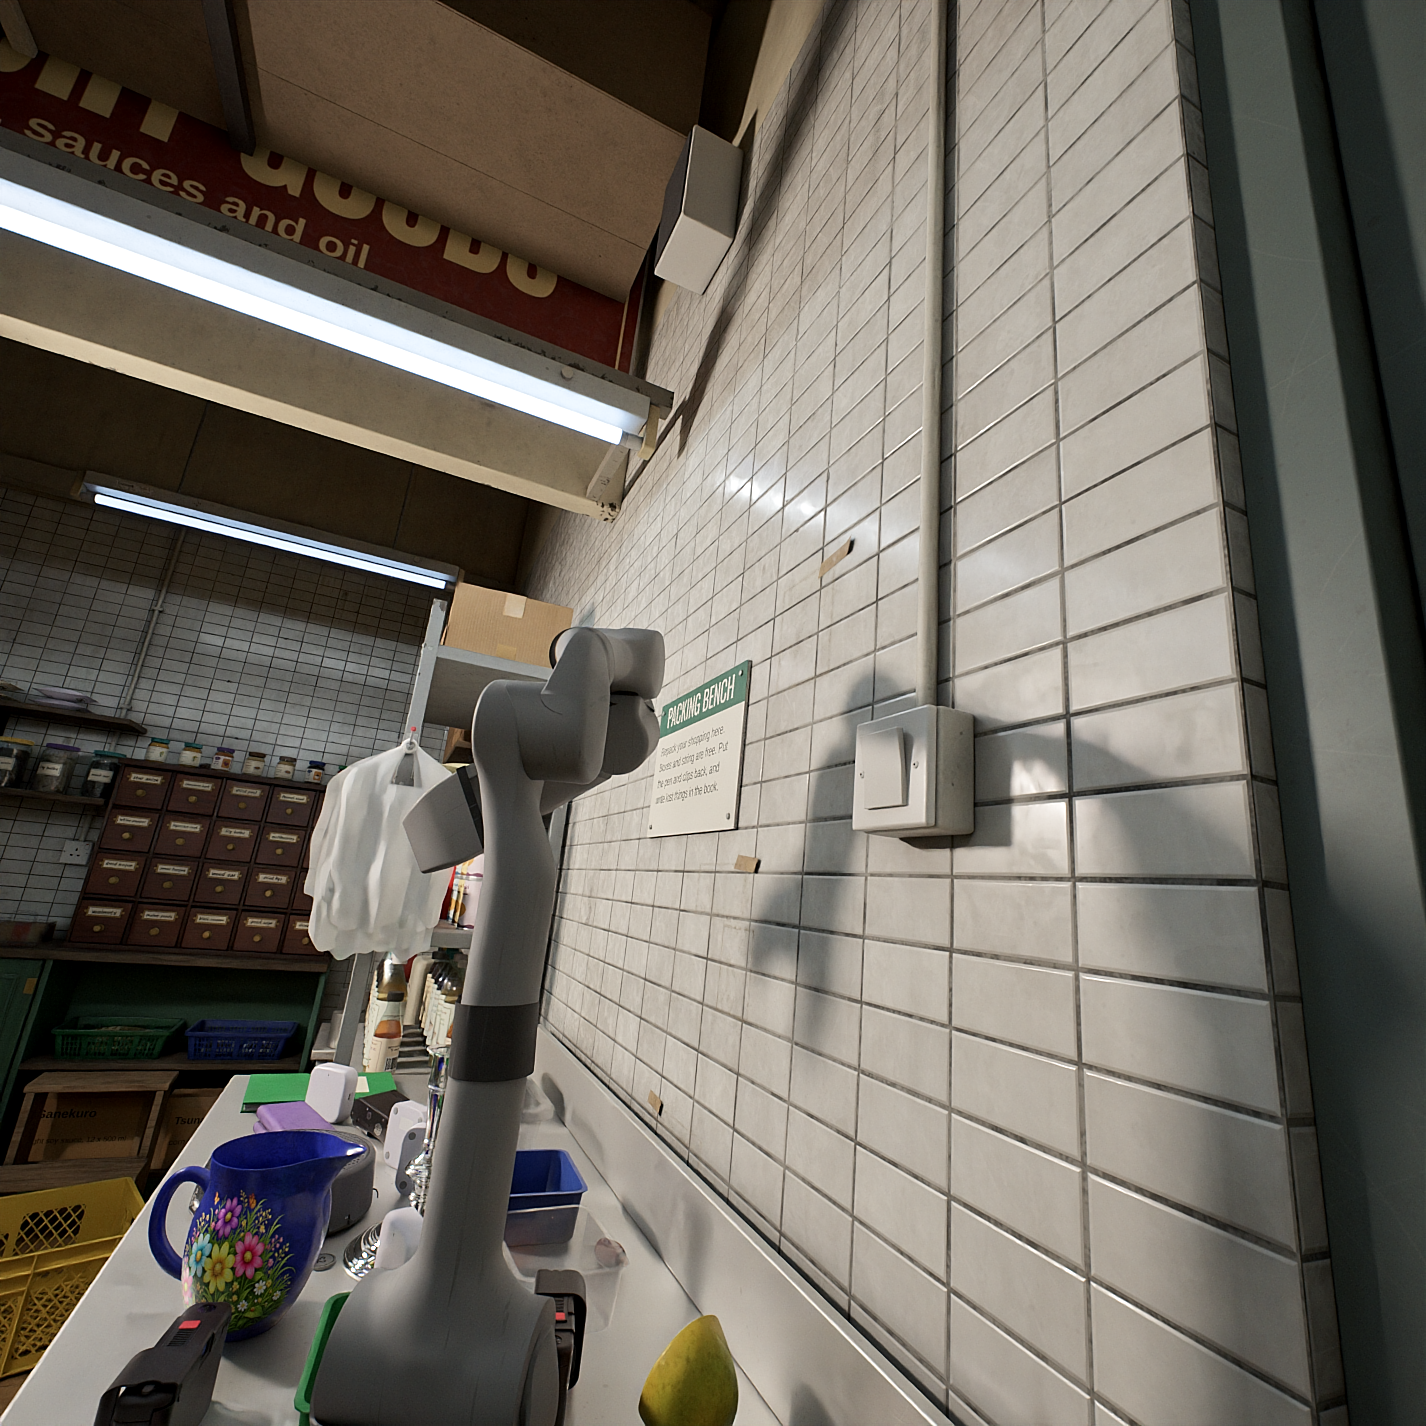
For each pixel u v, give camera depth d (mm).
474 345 1213
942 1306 442
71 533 3065
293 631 3349
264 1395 488
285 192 1528
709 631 1039
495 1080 398
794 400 925
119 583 3101
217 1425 458
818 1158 579
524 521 3941
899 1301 474
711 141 1343
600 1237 756
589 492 1696
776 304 1054
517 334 1263
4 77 1347
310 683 3335
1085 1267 368
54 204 1002
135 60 1383
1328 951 318
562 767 445
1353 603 335
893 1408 421
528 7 1319
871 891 585
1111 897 395
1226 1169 320
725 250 1342
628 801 1232
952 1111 465
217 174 1476
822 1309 496
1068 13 578
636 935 1065
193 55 1364
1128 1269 349
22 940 2608
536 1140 1020
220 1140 907
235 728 3174
